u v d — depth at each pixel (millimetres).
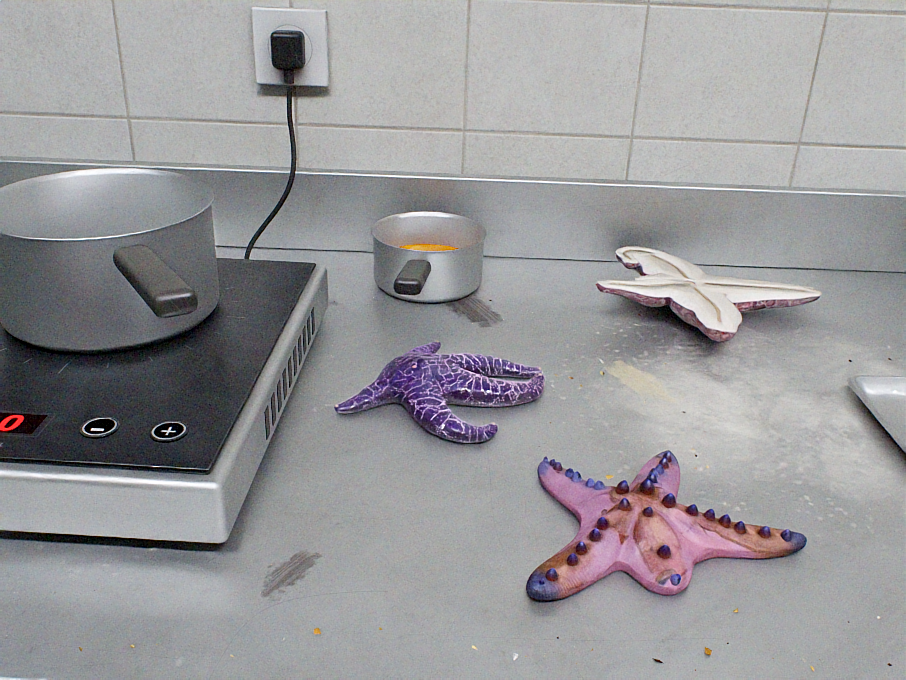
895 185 1073
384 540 614
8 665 506
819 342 918
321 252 1093
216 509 570
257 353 711
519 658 524
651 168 1068
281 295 813
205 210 722
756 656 532
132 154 1070
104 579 570
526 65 1016
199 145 1064
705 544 606
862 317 977
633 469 701
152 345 717
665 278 954
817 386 833
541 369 844
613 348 889
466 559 600
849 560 613
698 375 844
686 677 515
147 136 1060
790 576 596
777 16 987
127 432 603
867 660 532
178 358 699
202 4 991
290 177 1021
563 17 991
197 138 1060
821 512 660
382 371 790
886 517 658
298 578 578
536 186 1057
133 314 689
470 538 619
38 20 1001
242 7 992
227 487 576
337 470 686
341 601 560
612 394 806
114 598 556
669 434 749
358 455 705
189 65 1021
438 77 1023
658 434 749
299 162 1072
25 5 994
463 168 1072
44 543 599
